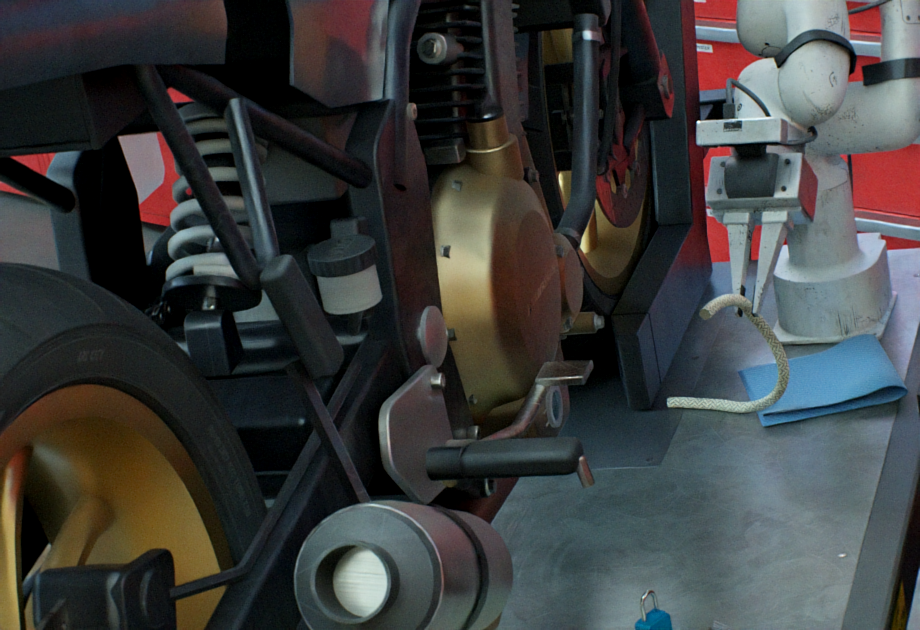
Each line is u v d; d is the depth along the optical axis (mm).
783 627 2142
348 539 1440
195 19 1508
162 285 1964
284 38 1853
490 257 1919
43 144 1461
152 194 5857
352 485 1560
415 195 1844
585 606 2245
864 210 4159
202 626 1663
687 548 2313
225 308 1836
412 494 1777
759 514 2350
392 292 1793
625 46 2615
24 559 1727
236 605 1530
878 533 2272
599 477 2491
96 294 1497
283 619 1576
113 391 1512
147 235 5957
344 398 1727
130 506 1613
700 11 4261
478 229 1927
